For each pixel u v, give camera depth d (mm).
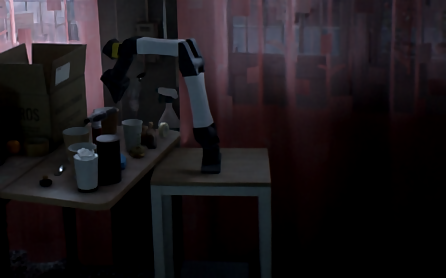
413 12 2815
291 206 3266
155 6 3471
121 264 3778
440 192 3008
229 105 3192
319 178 3109
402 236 3012
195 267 3175
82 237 3690
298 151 3121
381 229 3136
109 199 2620
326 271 3224
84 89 3392
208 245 3473
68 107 3256
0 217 2899
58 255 3812
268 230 2818
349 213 3187
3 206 2900
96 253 3683
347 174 3149
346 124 3101
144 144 3128
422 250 3073
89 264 3707
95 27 3432
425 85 3107
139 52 3017
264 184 2780
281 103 3370
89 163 2656
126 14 3539
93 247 3677
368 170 3120
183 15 3246
